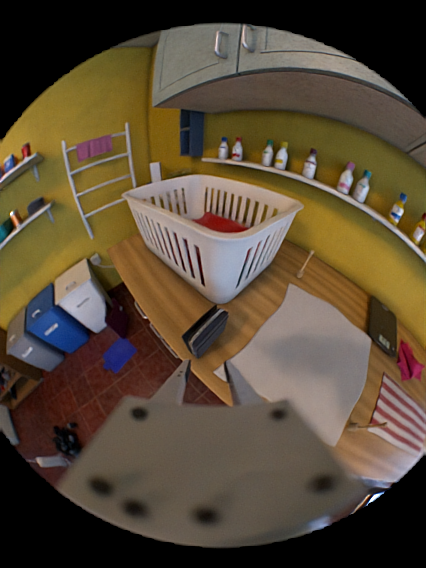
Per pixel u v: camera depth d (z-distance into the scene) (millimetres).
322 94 97
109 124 479
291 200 373
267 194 413
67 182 550
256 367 287
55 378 713
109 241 1125
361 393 218
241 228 512
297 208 316
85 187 691
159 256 475
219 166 624
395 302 353
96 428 574
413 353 246
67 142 345
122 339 1133
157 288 410
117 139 619
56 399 584
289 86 113
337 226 433
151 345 1139
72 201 669
